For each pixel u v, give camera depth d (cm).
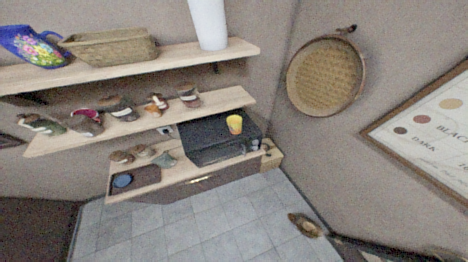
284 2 61.9
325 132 83.5
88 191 140.5
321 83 68.7
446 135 40.7
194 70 73.8
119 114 62.8
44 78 41.3
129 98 74.5
